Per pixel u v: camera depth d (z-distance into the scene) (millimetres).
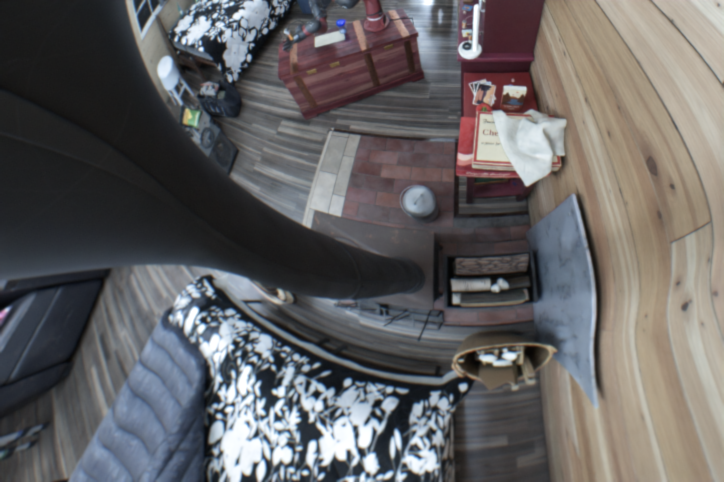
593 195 613
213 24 1666
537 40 1382
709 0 321
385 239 683
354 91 1851
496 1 1255
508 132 948
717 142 252
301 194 1169
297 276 84
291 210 1038
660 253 246
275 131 1529
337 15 2917
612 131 591
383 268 315
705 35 328
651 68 470
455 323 544
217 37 1552
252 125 1504
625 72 568
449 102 1998
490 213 1259
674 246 220
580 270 463
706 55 321
